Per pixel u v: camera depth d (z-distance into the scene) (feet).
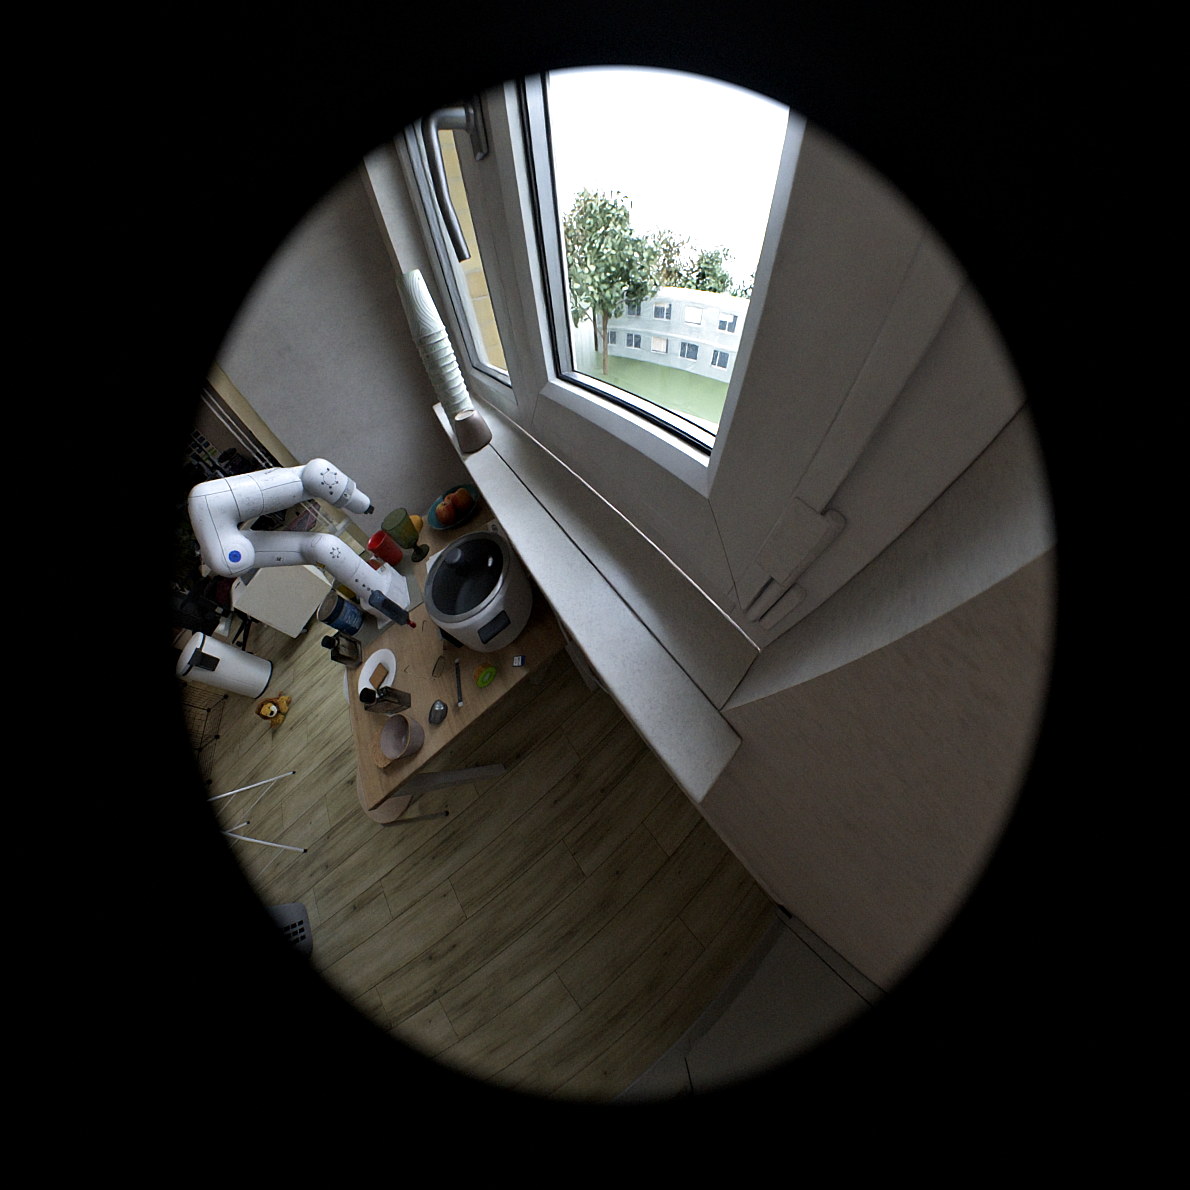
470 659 1.793
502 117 0.311
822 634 0.445
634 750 3.489
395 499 3.213
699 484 0.666
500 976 1.886
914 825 0.258
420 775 1.740
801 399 0.338
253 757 2.783
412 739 1.310
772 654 0.701
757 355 0.355
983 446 0.173
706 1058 1.081
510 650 1.833
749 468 0.501
